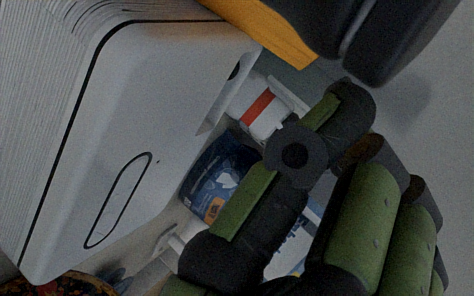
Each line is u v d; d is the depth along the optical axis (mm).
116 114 139
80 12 130
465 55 369
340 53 59
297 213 108
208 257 99
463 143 399
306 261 102
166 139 189
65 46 136
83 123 141
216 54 167
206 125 230
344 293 90
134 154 173
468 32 360
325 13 53
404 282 107
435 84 392
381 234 104
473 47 363
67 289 308
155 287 684
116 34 127
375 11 51
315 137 107
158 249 620
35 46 143
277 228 103
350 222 102
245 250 100
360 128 111
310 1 53
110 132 145
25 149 163
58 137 150
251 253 101
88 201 171
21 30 144
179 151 213
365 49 54
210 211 497
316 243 102
